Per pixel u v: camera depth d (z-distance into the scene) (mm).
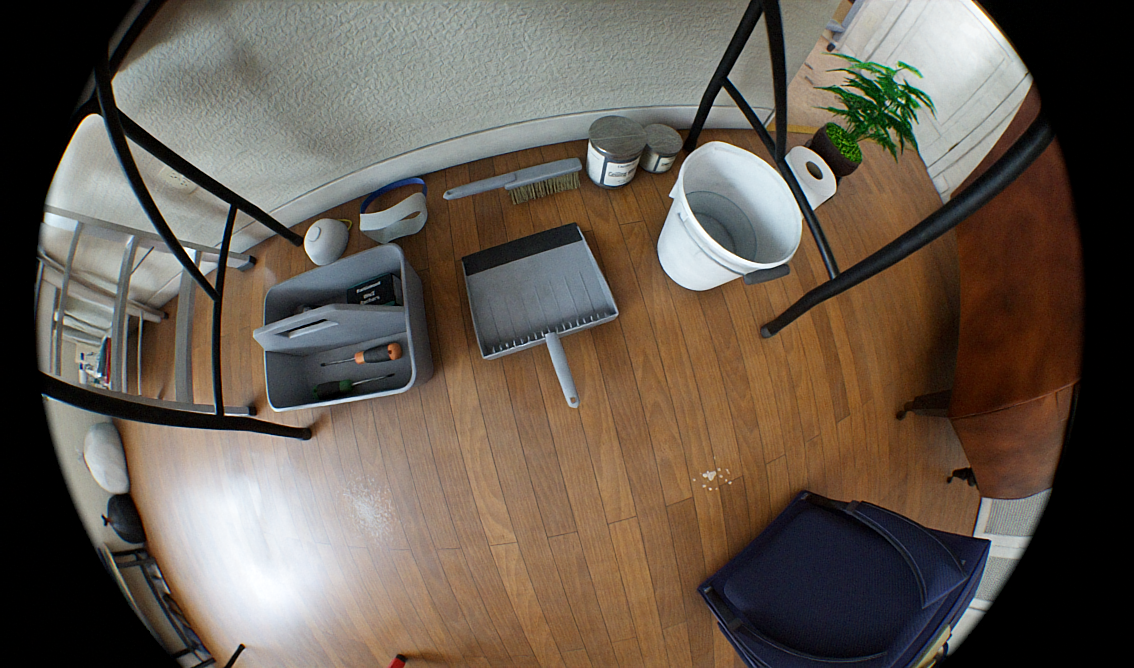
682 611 432
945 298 600
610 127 551
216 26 123
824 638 139
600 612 439
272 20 188
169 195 310
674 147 591
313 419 530
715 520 488
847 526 290
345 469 508
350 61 336
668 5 360
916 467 468
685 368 563
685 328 581
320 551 450
